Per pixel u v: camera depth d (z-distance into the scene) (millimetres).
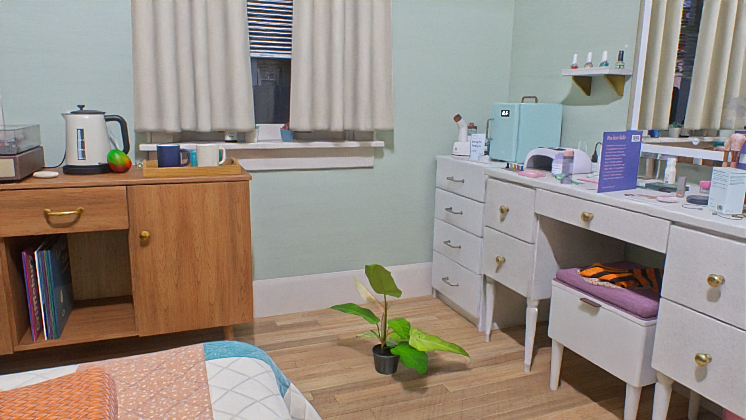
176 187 1792
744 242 1179
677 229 1314
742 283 1169
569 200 1670
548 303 2445
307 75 2168
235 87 2080
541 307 2434
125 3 2008
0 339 1685
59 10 1934
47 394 609
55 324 1771
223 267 1906
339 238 2529
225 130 2162
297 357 2072
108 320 1938
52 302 1754
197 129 2061
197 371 807
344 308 2016
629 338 1519
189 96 2092
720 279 1194
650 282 1612
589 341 1663
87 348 2111
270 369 863
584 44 2203
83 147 1816
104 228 1734
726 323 1215
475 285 2304
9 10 1879
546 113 2242
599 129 2154
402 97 2504
